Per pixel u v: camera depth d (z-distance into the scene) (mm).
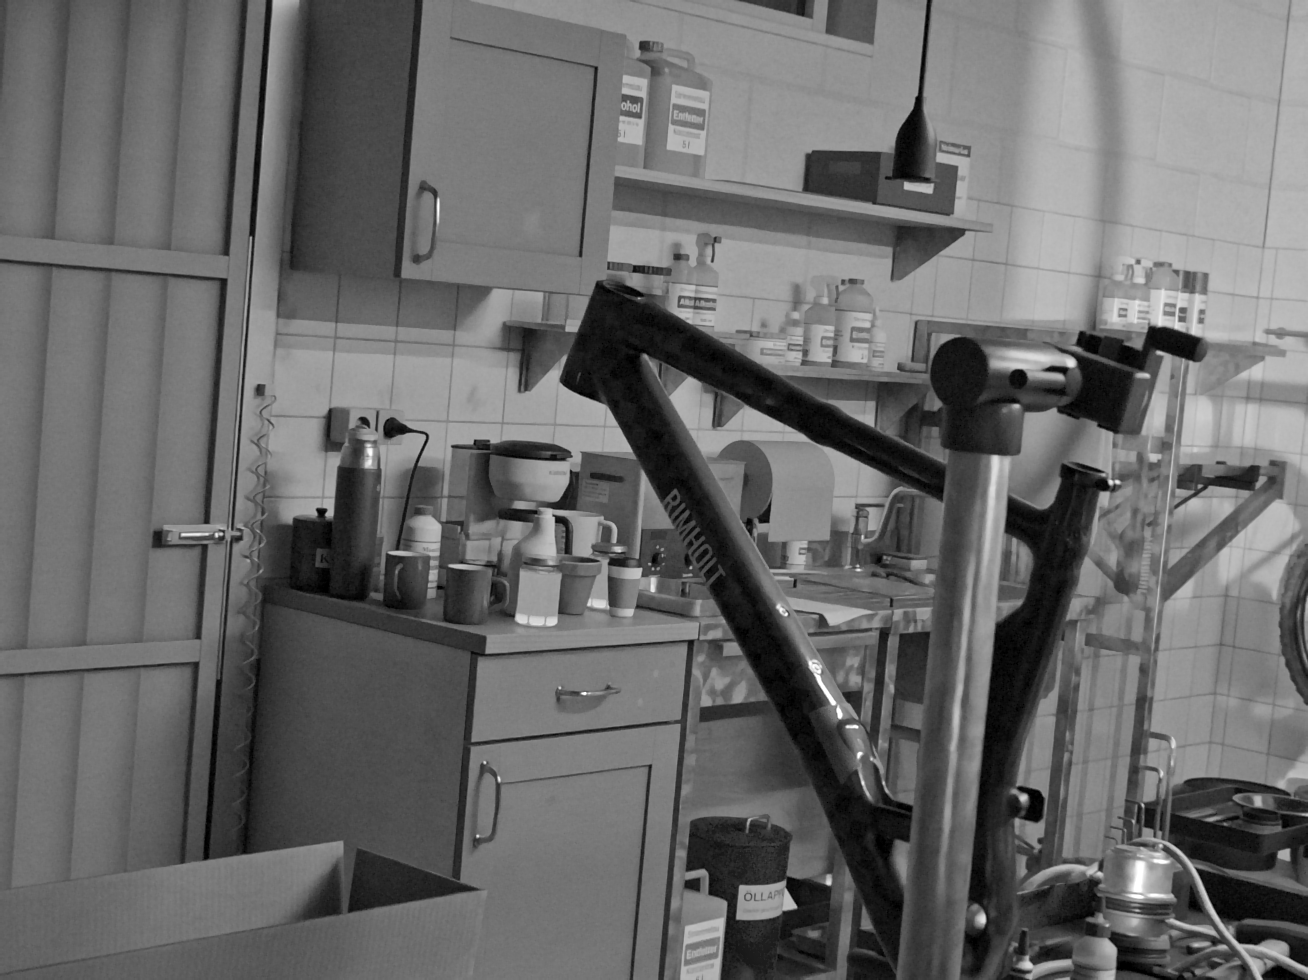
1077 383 1781
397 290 4424
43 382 3834
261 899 2338
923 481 2015
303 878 2378
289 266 4224
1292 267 6872
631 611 4239
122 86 3880
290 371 4255
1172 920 2658
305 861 2379
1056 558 1923
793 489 5053
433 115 4030
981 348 1732
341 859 2416
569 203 4314
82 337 3889
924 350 5650
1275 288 6908
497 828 3896
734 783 5364
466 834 3904
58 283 3842
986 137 5806
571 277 4330
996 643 1961
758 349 5043
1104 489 1902
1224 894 2824
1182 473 6111
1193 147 6563
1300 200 6855
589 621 4139
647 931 4283
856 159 5181
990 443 1748
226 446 4111
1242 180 6797
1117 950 2535
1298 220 6859
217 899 2297
